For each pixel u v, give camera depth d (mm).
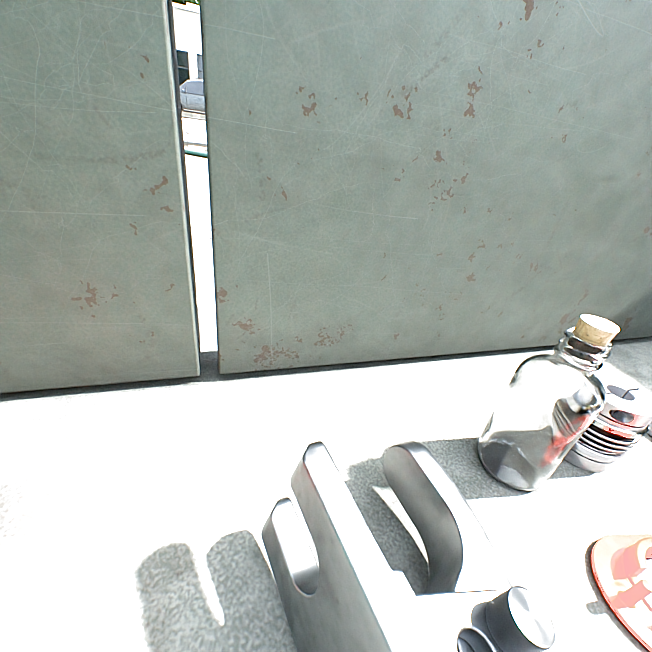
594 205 249
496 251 244
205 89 146
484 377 274
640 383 299
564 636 131
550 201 235
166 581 129
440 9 155
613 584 147
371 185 190
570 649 128
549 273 274
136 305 187
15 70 126
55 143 140
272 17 139
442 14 157
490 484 187
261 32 141
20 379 190
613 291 314
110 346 195
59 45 126
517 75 182
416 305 249
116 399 202
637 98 211
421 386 253
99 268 171
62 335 184
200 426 194
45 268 164
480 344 297
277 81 151
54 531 138
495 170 209
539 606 94
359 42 153
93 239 163
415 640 80
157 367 212
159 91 141
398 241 215
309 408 218
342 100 163
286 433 198
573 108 202
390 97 169
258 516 155
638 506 188
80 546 135
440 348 284
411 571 144
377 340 257
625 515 182
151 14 129
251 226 182
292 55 148
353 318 238
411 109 175
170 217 168
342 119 168
